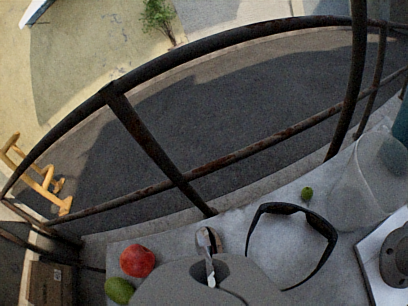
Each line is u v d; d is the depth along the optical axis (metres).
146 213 0.975
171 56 0.271
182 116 1.706
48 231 0.659
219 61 2.783
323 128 0.936
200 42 0.266
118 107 0.305
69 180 1.707
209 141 1.269
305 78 1.452
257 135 1.131
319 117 0.496
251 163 0.981
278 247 0.199
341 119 0.404
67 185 1.638
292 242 0.195
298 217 0.219
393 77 0.437
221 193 0.908
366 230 0.139
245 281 0.052
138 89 3.182
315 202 0.222
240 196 0.849
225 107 1.540
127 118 0.328
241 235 0.237
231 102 1.570
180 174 0.521
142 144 0.385
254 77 1.821
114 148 1.785
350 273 0.109
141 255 0.209
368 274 0.083
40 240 0.576
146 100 2.569
